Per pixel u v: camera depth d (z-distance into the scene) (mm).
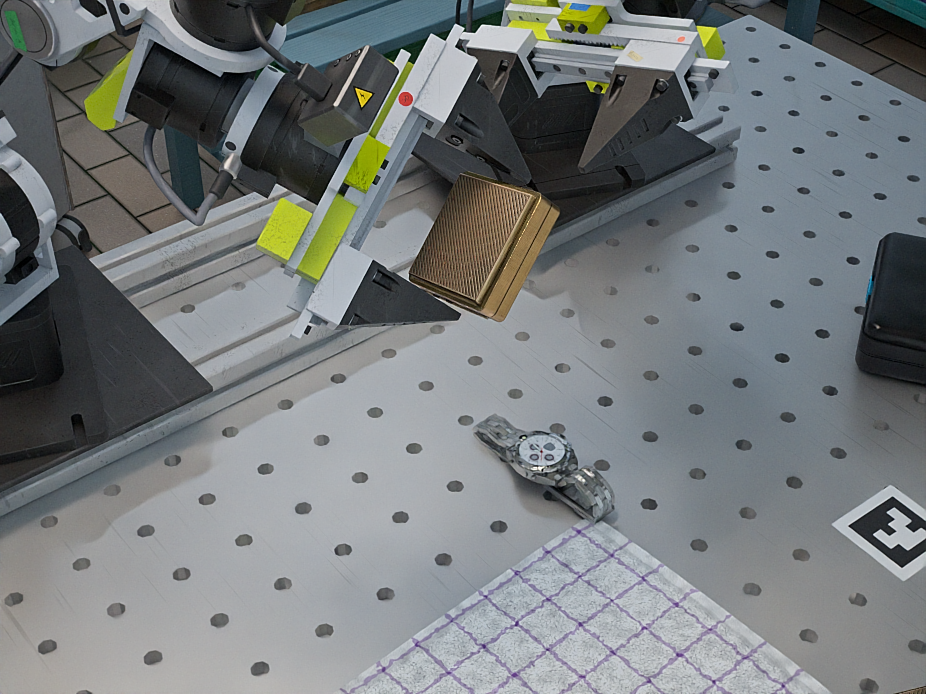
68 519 1012
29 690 900
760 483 1046
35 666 914
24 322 994
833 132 1426
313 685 905
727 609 955
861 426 1094
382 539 1000
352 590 965
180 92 769
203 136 784
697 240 1279
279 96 773
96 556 986
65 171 2467
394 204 1319
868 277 1239
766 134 1419
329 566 981
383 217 1302
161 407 1035
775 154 1391
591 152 823
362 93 716
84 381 1041
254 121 772
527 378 1133
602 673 909
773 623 946
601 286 1226
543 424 1092
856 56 3159
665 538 1004
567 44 877
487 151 814
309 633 936
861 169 1372
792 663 917
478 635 932
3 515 1015
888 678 913
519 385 1127
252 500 1028
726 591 967
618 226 1295
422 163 1323
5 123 953
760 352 1160
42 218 959
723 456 1067
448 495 1034
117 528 1006
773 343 1169
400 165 807
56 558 984
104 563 981
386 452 1067
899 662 923
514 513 1021
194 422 1090
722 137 1344
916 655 927
